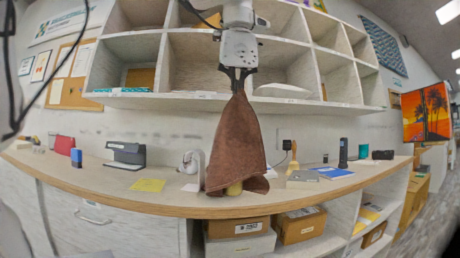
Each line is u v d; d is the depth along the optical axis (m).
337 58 0.663
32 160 0.364
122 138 0.797
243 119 0.409
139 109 0.830
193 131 0.826
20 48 0.855
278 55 0.742
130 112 0.824
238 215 0.320
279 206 0.327
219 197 0.395
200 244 0.480
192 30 0.596
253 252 0.400
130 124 0.813
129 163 0.688
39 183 0.306
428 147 0.675
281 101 0.565
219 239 0.418
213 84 0.862
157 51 0.747
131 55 0.769
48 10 0.946
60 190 0.314
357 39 0.785
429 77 1.279
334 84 0.821
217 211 0.320
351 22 1.087
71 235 0.286
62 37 0.889
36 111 0.774
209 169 0.378
